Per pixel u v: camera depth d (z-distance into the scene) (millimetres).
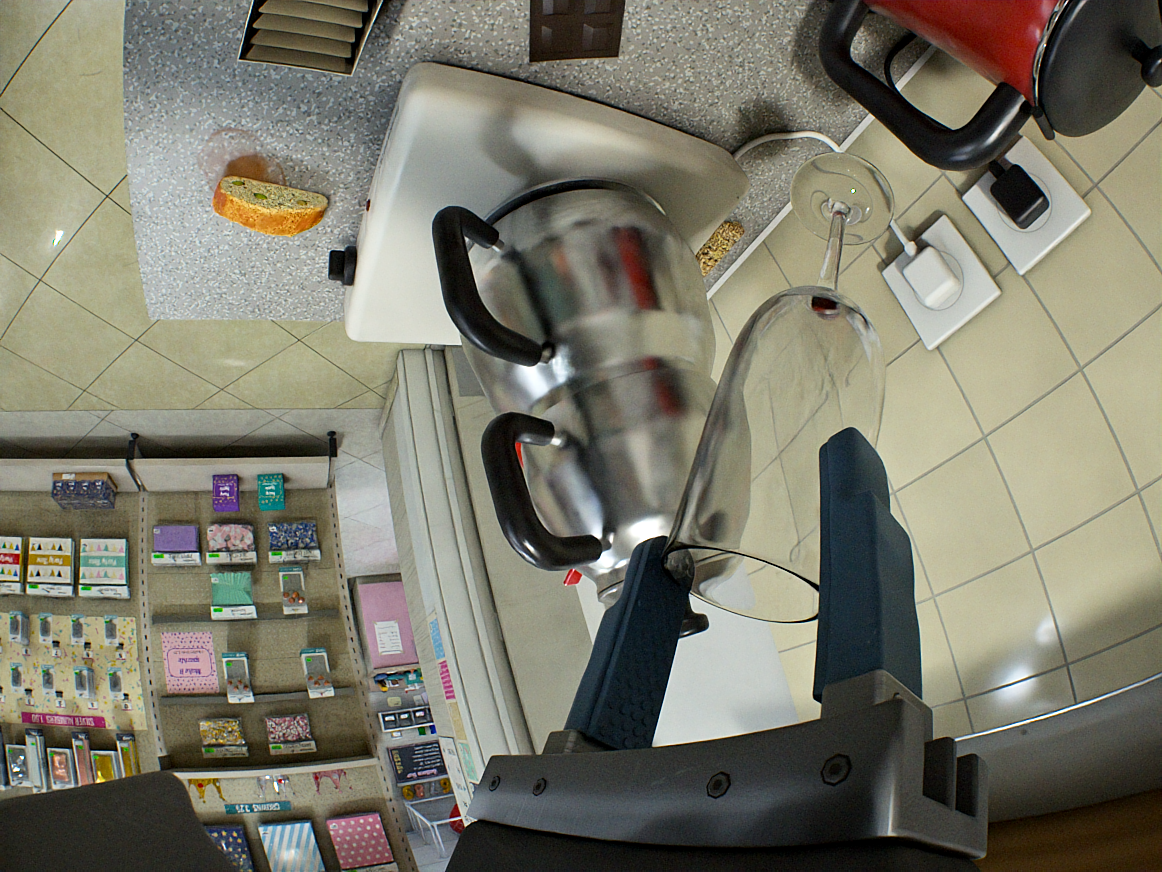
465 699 1464
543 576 1726
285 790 1650
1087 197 253
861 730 58
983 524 348
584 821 84
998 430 340
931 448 394
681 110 385
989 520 344
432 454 1834
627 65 338
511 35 296
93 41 612
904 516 415
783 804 58
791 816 56
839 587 95
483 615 1626
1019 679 300
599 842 78
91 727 1327
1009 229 310
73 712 1309
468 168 316
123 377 1549
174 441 2006
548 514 313
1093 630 252
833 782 55
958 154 214
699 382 312
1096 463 265
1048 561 295
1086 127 168
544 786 101
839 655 84
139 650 1628
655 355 312
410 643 4411
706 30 319
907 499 413
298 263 416
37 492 1635
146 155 265
